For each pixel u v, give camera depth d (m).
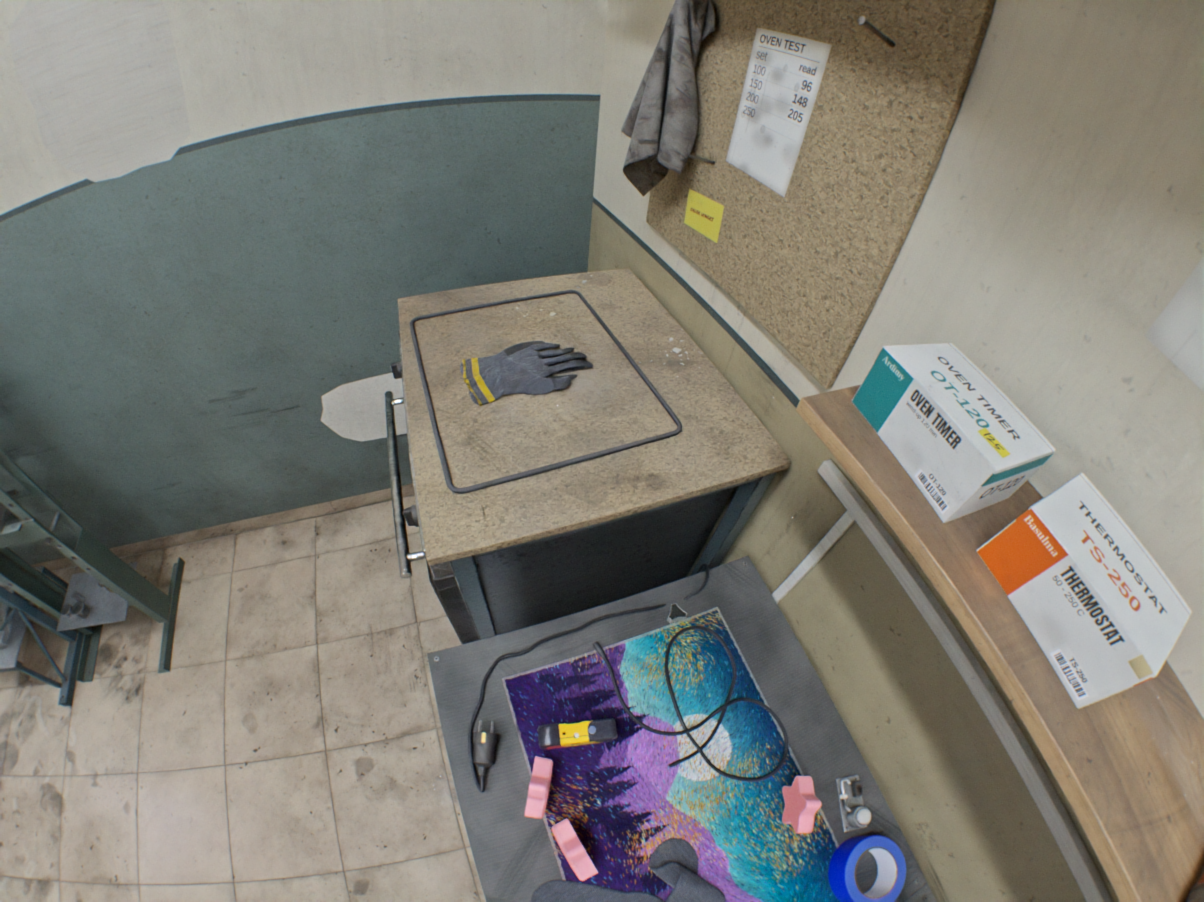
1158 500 0.231
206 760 1.145
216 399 1.310
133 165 0.756
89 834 0.845
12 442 1.029
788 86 0.507
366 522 1.887
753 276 0.703
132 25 0.548
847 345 0.554
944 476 0.313
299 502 1.788
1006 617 0.257
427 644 1.554
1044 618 0.237
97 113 0.632
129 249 0.883
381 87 0.887
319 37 0.752
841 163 0.477
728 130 0.652
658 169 0.815
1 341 0.824
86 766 0.999
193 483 1.504
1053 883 0.275
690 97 0.653
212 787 1.089
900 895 0.453
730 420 0.776
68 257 0.806
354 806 1.146
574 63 0.984
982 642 0.254
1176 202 0.175
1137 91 0.170
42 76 0.507
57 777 0.931
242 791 1.106
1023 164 0.287
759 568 0.885
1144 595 0.191
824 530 0.685
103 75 0.586
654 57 0.634
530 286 1.054
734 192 0.688
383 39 0.808
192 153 0.809
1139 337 0.232
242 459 1.521
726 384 0.843
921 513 0.323
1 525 0.815
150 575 1.578
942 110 0.332
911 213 0.412
